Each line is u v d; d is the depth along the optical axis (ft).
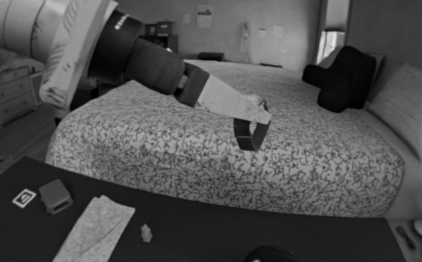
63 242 1.180
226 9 11.184
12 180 1.614
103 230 1.315
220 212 1.625
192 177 2.631
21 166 1.837
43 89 0.322
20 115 8.542
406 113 2.512
